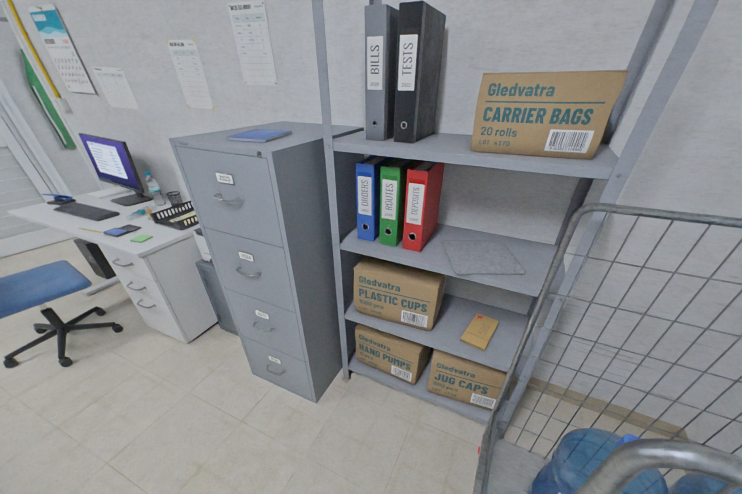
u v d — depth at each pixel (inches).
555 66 39.24
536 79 30.67
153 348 78.07
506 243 50.26
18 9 76.81
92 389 68.08
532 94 31.37
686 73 35.17
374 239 50.66
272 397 66.28
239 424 61.10
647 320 50.29
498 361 49.19
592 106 30.34
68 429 60.65
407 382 64.01
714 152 37.39
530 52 39.58
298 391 65.57
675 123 37.45
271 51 54.21
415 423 61.47
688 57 24.31
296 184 41.23
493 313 59.25
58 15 71.40
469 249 47.96
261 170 37.79
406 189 43.14
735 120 35.46
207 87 64.17
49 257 116.42
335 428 60.51
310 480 52.69
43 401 65.82
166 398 66.02
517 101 32.09
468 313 59.22
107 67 73.79
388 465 54.78
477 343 51.82
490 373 53.37
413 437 59.07
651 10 33.82
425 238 48.91
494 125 33.96
